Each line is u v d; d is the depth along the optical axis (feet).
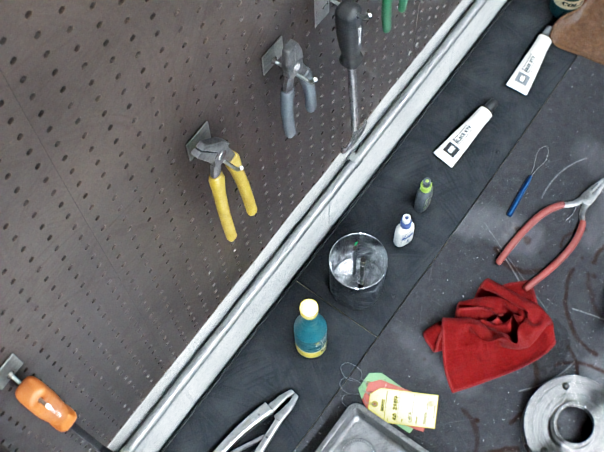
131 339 3.900
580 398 5.488
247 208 3.839
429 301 5.844
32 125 2.392
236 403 5.647
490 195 6.091
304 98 3.738
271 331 5.805
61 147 2.579
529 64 6.374
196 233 3.854
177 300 4.115
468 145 6.190
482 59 6.471
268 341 5.782
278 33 3.402
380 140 5.821
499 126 6.281
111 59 2.558
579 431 5.529
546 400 5.490
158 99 2.912
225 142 3.256
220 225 4.043
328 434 5.430
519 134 6.258
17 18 2.085
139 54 2.658
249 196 3.738
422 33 4.998
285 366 5.724
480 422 5.566
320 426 5.579
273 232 4.760
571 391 5.505
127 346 3.906
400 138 6.239
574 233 5.986
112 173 2.930
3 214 2.512
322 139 4.573
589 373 5.656
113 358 3.845
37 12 2.137
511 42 6.518
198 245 3.969
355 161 5.377
